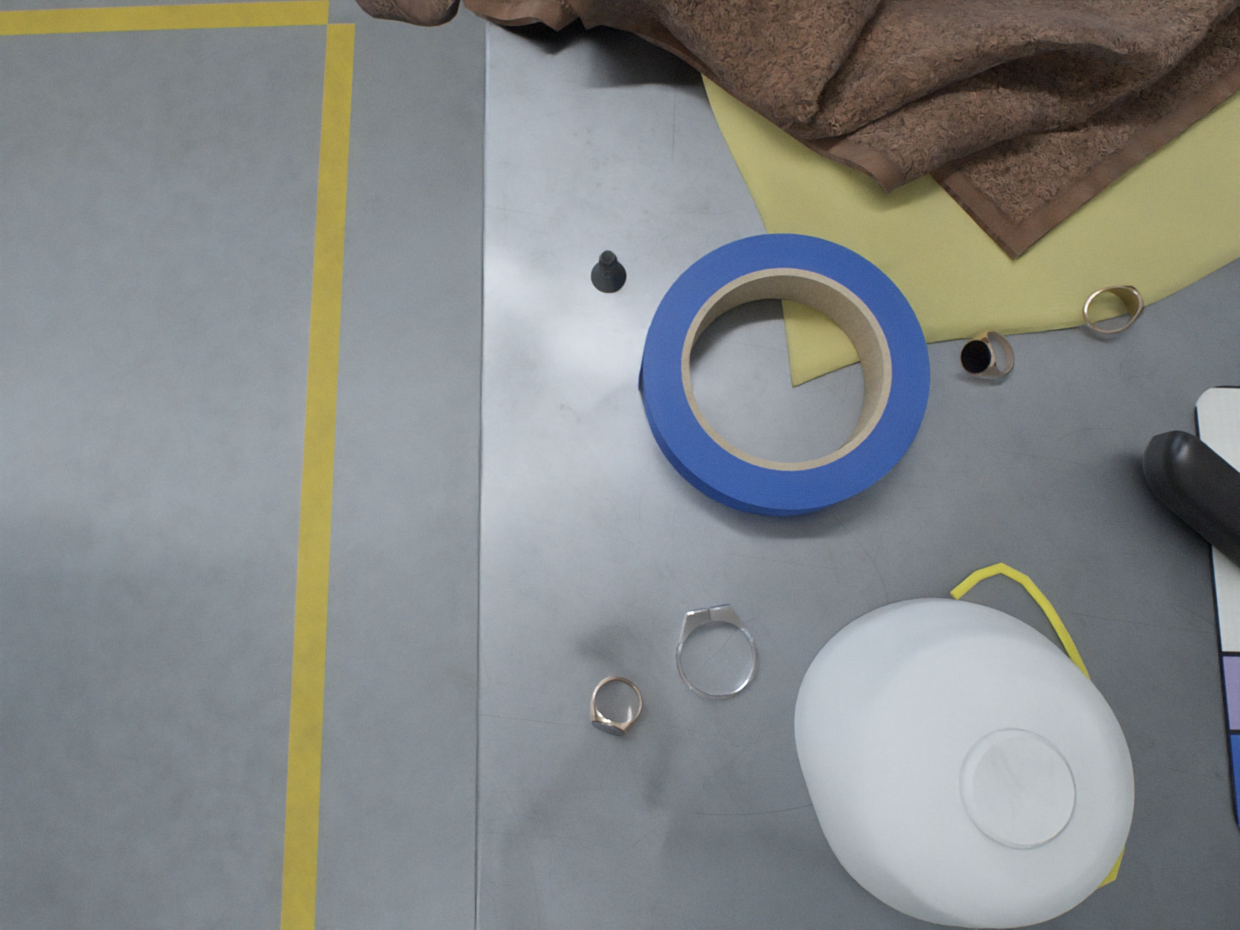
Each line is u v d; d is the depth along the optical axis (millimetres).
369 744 1162
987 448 321
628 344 329
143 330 1278
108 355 1270
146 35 1375
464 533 1217
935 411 324
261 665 1183
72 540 1217
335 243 1303
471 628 1191
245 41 1372
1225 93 343
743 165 342
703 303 305
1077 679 257
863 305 304
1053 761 239
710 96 348
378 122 1342
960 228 337
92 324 1280
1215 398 323
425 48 1367
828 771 271
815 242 309
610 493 318
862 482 293
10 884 1129
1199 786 297
